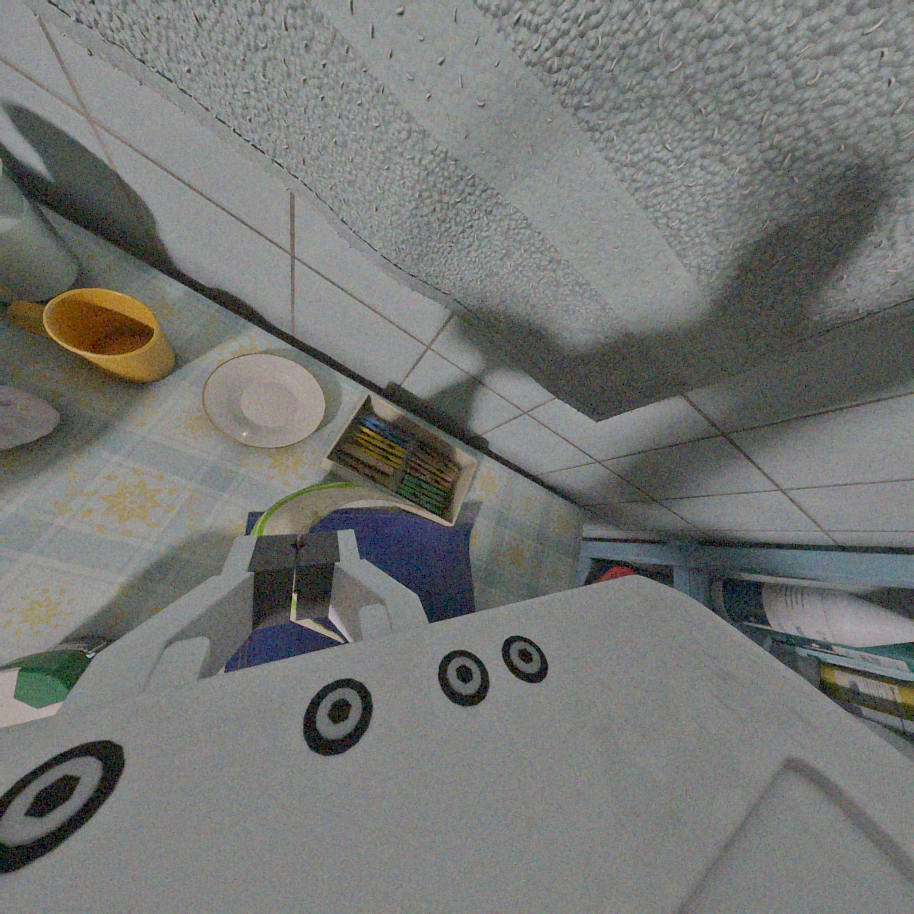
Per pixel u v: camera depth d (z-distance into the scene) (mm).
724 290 110
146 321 274
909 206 80
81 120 218
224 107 110
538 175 101
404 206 117
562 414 356
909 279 94
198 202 249
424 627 52
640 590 76
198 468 290
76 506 244
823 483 324
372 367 389
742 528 478
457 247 129
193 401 301
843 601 444
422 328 300
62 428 251
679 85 77
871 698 686
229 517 293
